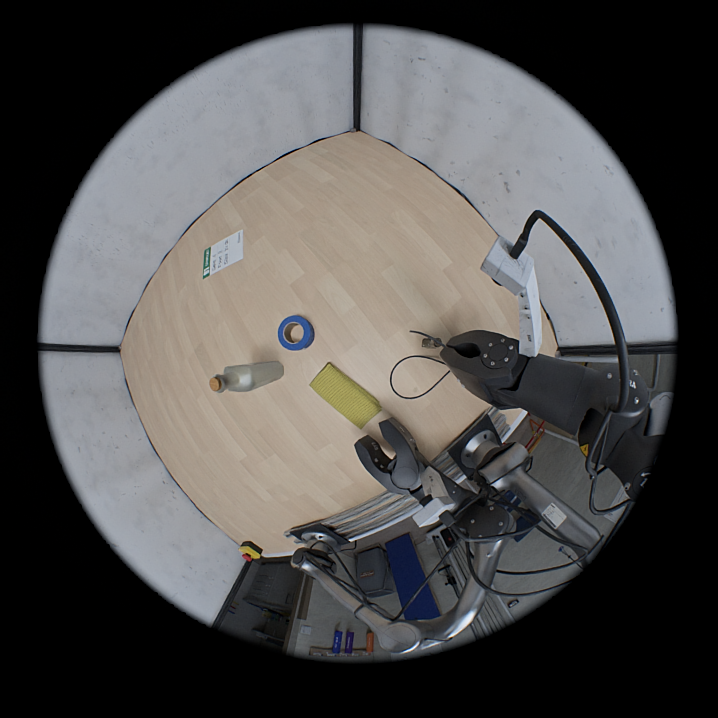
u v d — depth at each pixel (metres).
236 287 0.373
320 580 0.154
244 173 0.370
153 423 0.353
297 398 0.366
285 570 0.866
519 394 0.132
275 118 0.225
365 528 0.338
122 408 0.279
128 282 0.278
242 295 0.372
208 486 0.350
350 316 0.373
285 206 0.382
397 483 0.225
